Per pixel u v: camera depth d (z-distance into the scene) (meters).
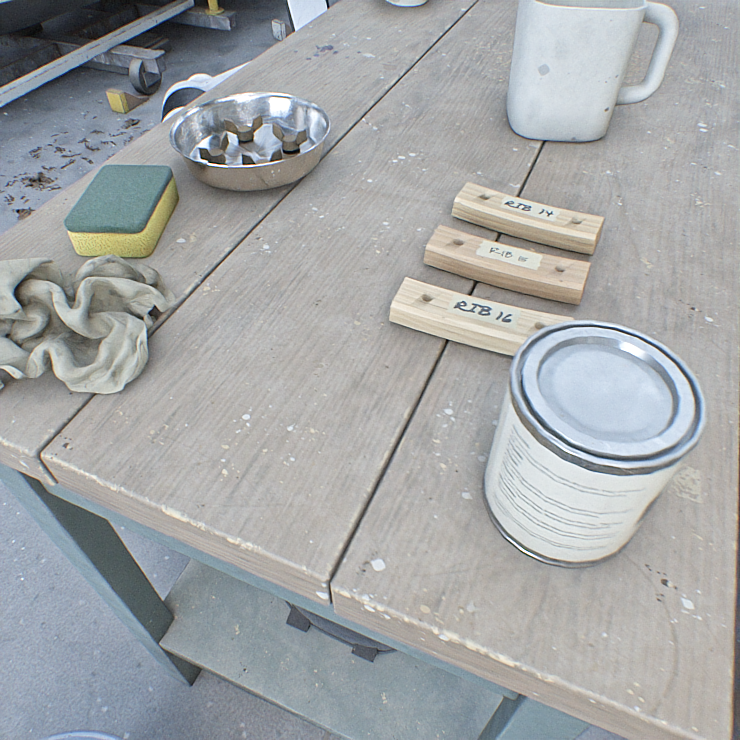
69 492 0.530
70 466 0.359
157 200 0.501
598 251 0.506
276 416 0.385
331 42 0.821
